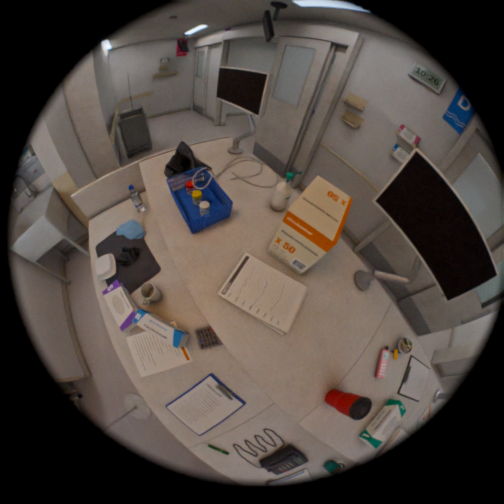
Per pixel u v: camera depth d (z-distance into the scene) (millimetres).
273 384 392
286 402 356
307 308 559
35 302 431
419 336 1492
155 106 3376
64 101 419
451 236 249
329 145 1823
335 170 1947
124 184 864
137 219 884
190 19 866
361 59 825
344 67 955
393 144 1176
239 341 459
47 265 780
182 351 577
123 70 1788
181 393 459
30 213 509
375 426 241
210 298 519
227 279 550
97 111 835
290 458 258
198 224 610
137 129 2041
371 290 645
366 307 594
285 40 1113
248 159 983
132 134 2042
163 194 718
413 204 331
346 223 2189
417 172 284
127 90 2367
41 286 589
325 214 464
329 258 698
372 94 1029
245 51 2448
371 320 562
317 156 2060
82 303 1027
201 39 1936
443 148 734
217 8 625
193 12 644
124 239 790
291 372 422
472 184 581
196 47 2262
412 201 331
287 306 535
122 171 788
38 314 414
